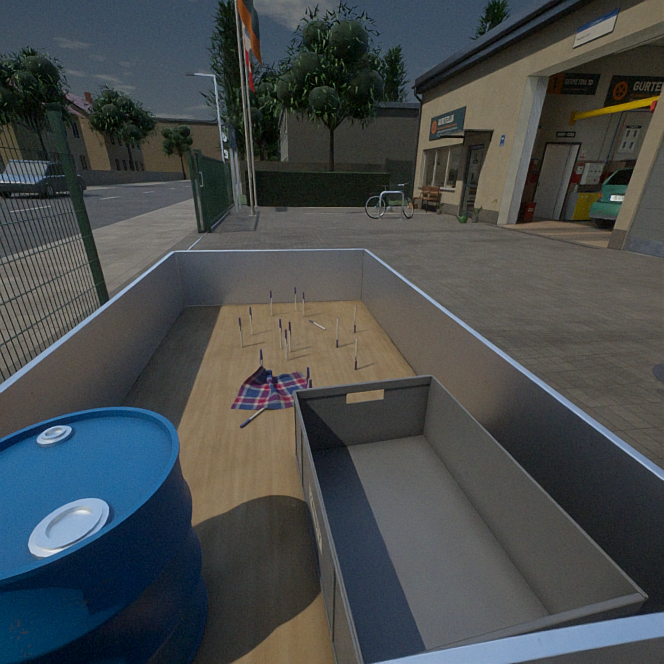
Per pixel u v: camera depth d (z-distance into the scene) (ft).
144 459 1.723
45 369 2.844
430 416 3.473
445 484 3.092
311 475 2.412
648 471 1.869
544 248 22.342
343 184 48.648
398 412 3.477
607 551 2.133
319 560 2.345
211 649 2.038
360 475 3.163
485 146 34.515
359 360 5.172
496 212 33.234
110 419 1.996
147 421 1.983
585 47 23.747
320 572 2.342
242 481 3.108
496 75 32.564
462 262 18.437
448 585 2.343
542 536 2.201
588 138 34.392
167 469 1.614
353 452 3.422
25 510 1.470
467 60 35.396
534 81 29.079
